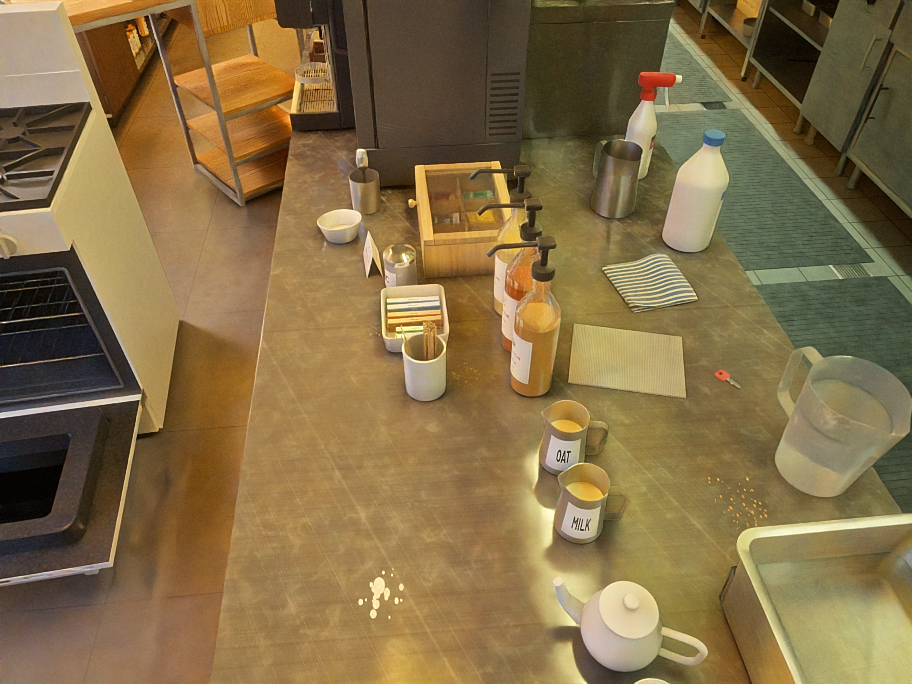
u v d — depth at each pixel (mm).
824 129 3499
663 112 4036
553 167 1794
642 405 1207
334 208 1656
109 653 1801
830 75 3422
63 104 2021
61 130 1930
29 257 1789
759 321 1364
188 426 2348
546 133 1903
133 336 2142
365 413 1194
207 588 1930
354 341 1324
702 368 1271
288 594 958
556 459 1076
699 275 1469
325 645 907
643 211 1646
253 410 1199
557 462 1079
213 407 2409
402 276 1386
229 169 3453
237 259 3023
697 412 1195
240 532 1028
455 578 975
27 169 1800
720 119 3955
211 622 1860
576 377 1251
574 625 926
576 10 1682
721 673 882
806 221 3212
